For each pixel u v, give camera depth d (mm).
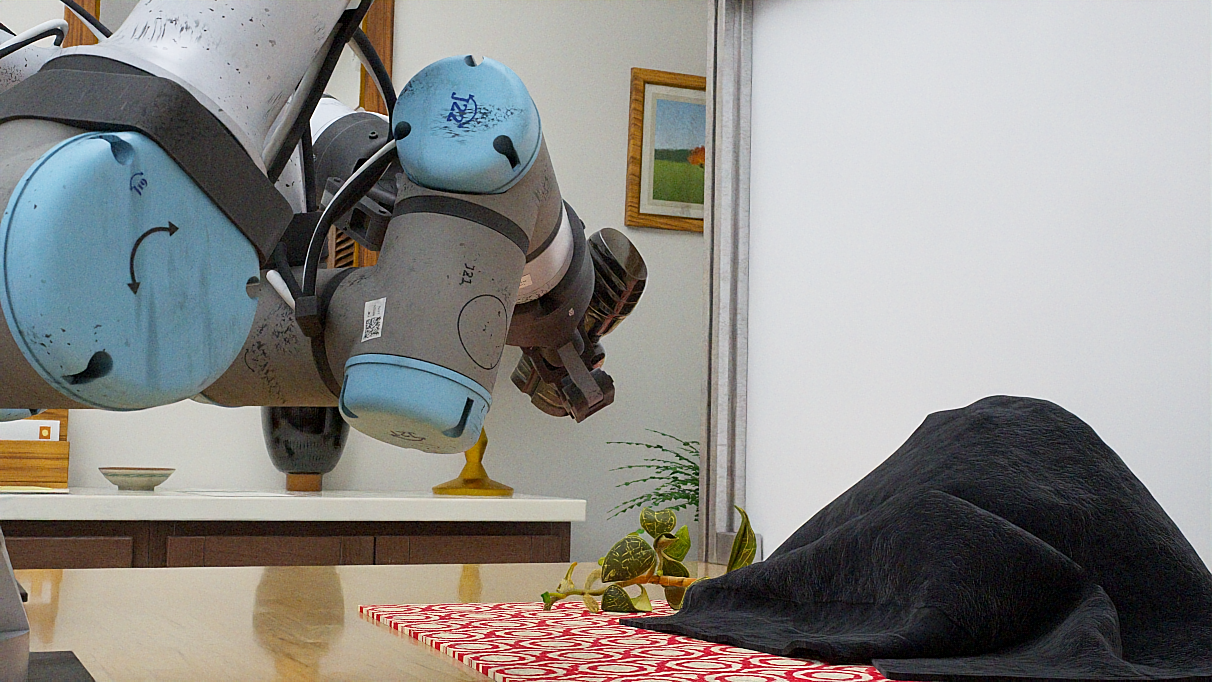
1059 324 1234
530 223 648
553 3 3106
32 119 480
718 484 1662
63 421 2523
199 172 478
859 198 1506
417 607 1093
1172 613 879
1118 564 894
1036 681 781
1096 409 1190
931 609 851
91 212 446
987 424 954
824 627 920
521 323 746
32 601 1111
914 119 1430
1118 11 1192
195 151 477
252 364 659
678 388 3165
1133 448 1152
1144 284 1151
